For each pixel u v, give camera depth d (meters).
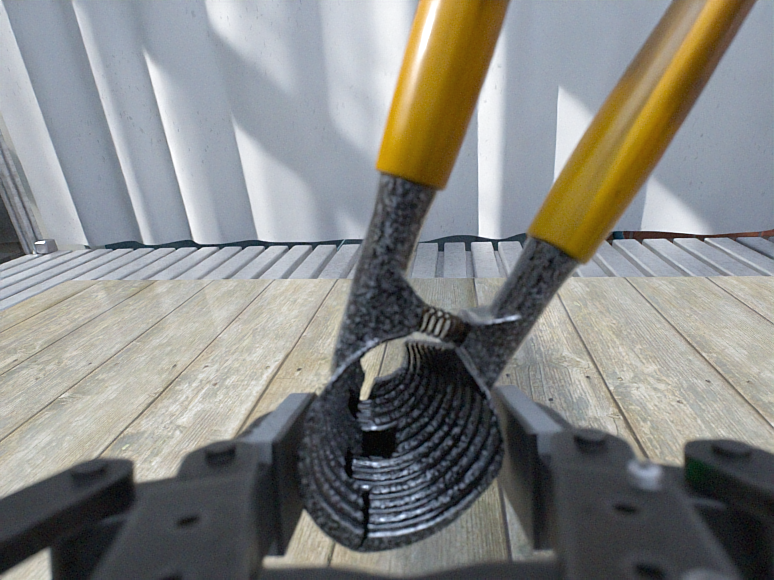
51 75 0.547
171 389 0.278
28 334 0.367
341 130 0.524
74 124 0.573
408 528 0.095
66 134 0.573
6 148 0.567
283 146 0.531
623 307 0.343
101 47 0.518
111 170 0.602
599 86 0.458
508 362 0.100
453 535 0.171
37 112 0.565
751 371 0.256
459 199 0.543
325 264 0.510
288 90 0.504
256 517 0.055
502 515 0.178
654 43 0.089
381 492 0.101
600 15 0.433
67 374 0.303
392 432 0.117
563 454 0.064
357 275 0.090
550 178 0.515
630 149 0.087
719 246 0.463
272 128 0.524
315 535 0.175
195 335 0.346
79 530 0.057
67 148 0.578
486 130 0.494
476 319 0.097
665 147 0.089
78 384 0.290
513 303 0.097
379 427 0.117
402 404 0.121
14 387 0.292
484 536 0.170
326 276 0.452
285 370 0.290
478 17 0.075
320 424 0.090
